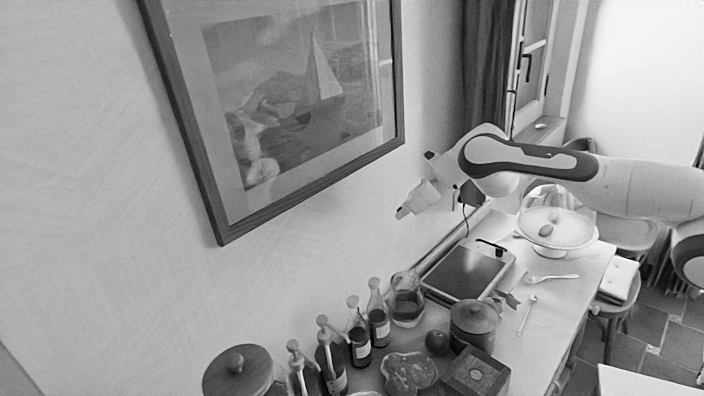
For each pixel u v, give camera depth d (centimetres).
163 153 64.1
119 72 56.2
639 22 201.1
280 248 90.0
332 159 93.9
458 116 136.9
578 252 147.9
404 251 134.7
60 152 53.6
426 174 131.3
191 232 71.9
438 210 145.6
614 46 212.6
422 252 145.3
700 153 196.8
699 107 199.3
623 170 68.4
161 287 70.4
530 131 215.8
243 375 64.5
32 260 54.7
